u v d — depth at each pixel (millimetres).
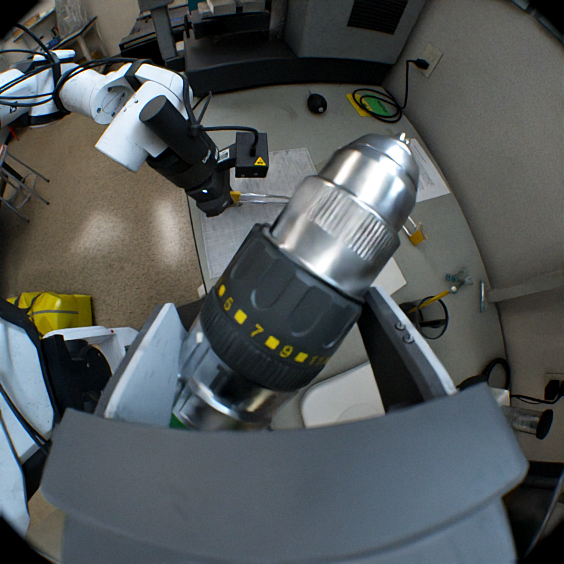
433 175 595
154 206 1398
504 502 73
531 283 367
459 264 539
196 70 473
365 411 409
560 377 305
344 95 638
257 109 587
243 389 79
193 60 479
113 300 1249
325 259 73
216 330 79
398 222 77
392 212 74
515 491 69
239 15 399
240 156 310
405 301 502
